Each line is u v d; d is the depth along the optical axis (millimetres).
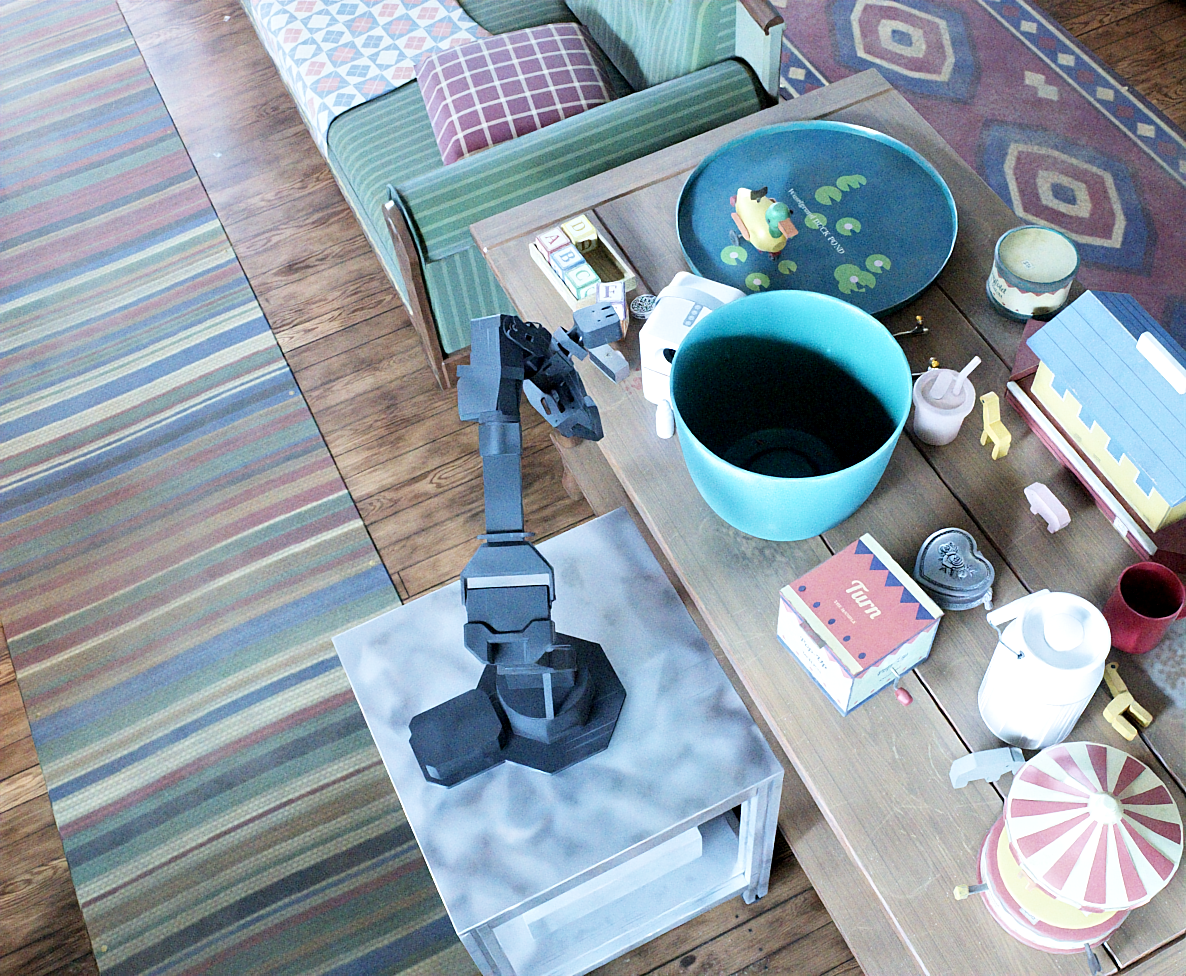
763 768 1766
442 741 1760
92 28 3748
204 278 3169
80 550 2762
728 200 2139
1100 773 1356
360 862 2354
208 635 2629
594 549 1970
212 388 2978
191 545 2750
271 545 2736
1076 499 1792
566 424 1483
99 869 2377
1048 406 1829
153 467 2868
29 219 3328
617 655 1872
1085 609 1483
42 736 2531
